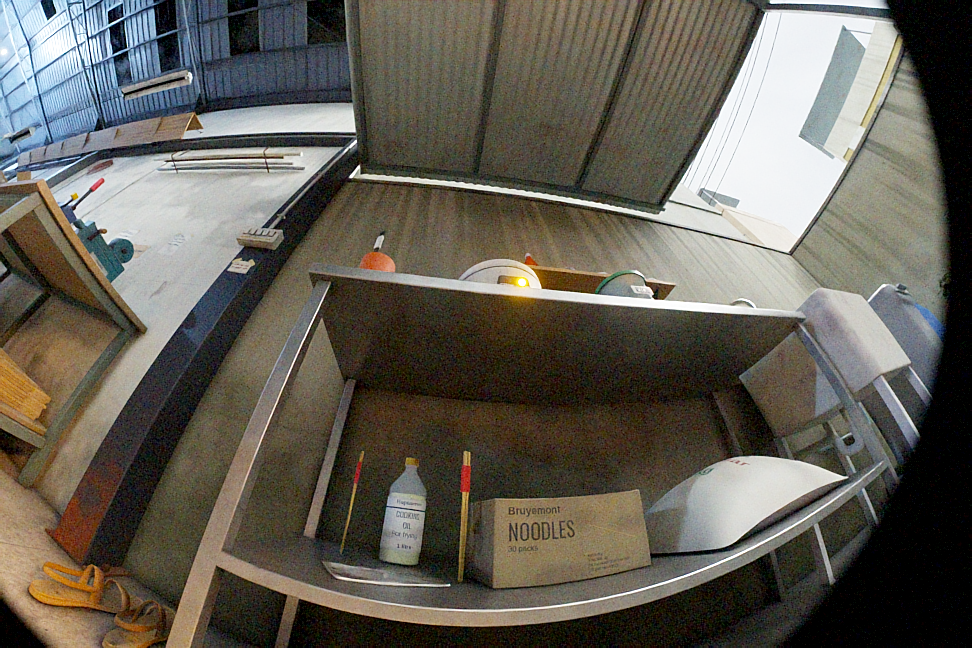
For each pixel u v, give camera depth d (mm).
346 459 689
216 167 2233
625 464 645
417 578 283
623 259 1473
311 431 742
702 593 288
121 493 397
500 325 576
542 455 701
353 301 585
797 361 470
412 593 219
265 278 1157
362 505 593
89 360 763
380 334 651
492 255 1442
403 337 647
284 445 698
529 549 290
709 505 277
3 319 762
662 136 1671
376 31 1537
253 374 866
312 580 202
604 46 1353
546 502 346
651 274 1374
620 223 1814
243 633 294
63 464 446
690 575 151
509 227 1662
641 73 1407
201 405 746
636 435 712
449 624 163
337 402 824
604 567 254
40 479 372
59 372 679
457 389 798
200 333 804
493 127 1941
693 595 295
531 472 664
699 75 1263
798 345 478
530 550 289
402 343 664
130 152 2943
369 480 648
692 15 1017
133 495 430
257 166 2200
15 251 710
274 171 2228
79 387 606
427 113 1935
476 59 1599
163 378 658
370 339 672
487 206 1851
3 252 894
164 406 601
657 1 1041
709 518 253
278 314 1081
